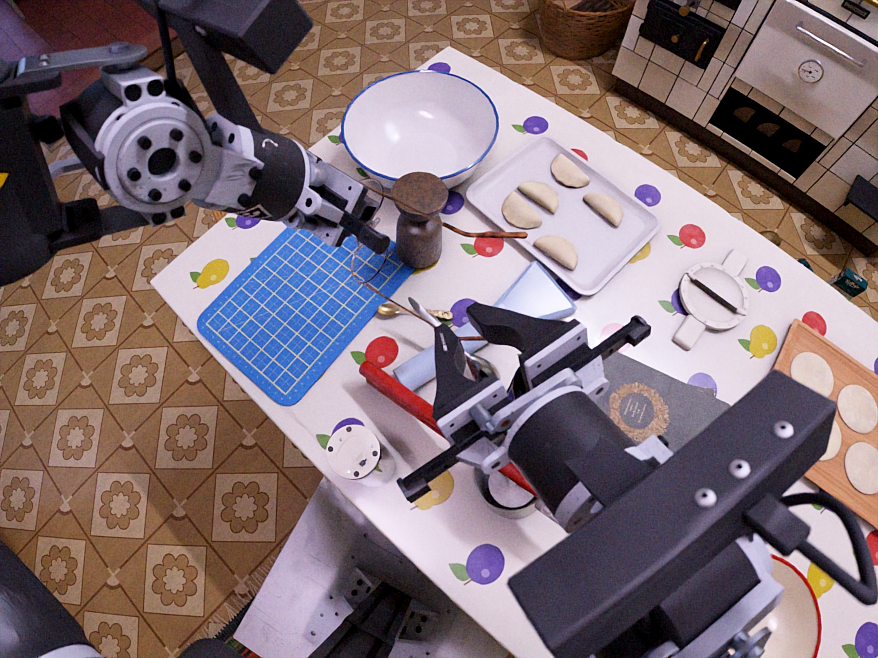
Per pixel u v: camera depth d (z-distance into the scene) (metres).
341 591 0.765
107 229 0.219
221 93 0.220
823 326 0.655
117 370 1.456
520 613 0.522
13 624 0.155
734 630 0.156
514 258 0.711
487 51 2.020
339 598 0.769
